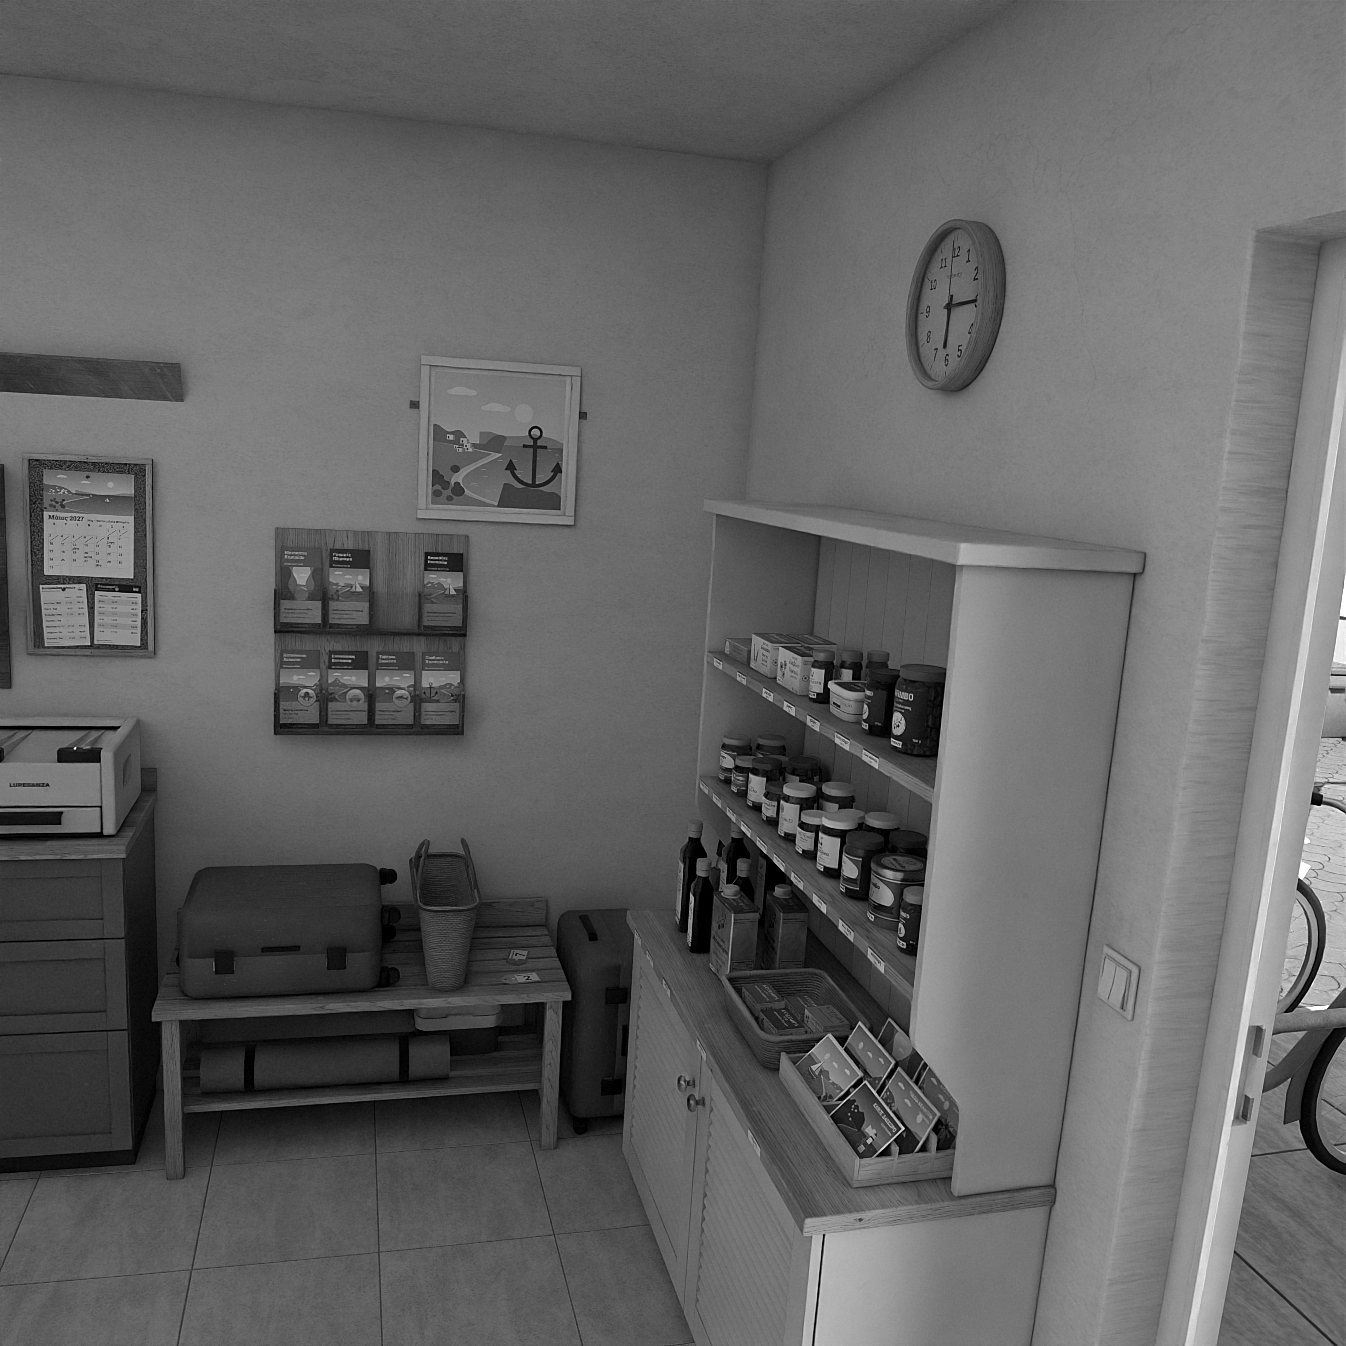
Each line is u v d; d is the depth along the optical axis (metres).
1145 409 1.673
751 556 2.780
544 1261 2.690
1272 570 1.569
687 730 3.491
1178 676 1.599
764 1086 2.110
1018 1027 1.783
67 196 2.837
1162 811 1.627
